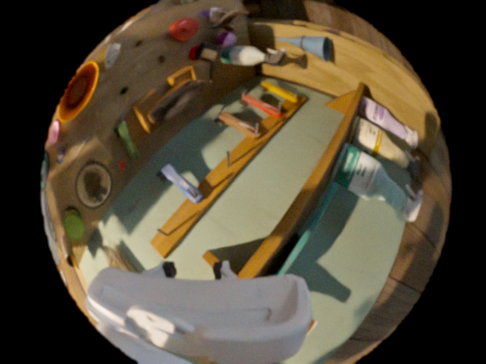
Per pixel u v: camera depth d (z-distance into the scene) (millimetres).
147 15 526
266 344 68
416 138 377
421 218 346
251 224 429
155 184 533
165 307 101
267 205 449
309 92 684
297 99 610
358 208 405
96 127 357
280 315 90
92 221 455
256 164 516
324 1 533
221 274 171
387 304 254
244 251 398
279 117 573
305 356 231
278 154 524
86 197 293
